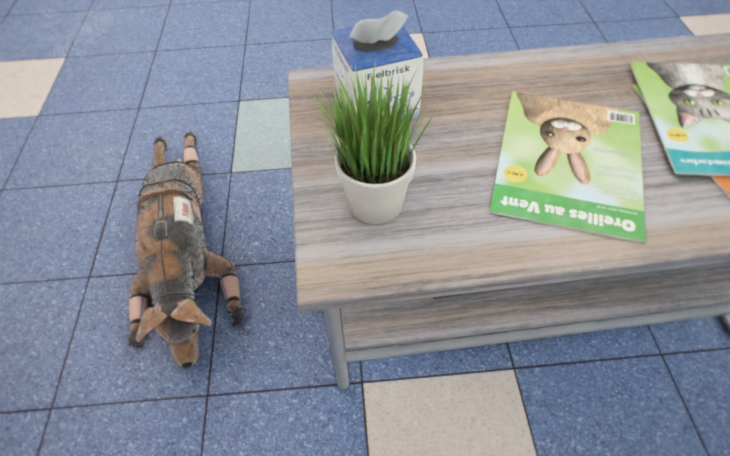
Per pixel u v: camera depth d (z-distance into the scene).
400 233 0.712
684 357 1.039
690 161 0.772
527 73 0.931
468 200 0.747
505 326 0.899
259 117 1.527
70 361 1.060
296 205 0.748
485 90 0.903
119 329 1.104
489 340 0.901
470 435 0.954
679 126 0.821
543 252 0.688
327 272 0.675
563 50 0.974
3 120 1.545
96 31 1.842
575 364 1.035
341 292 0.656
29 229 1.281
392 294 0.657
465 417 0.975
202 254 1.104
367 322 0.910
